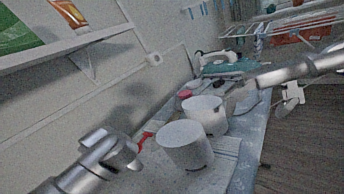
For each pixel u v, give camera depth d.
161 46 0.782
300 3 1.159
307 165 0.927
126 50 0.613
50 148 0.432
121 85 0.606
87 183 0.155
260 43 1.152
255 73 0.224
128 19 0.596
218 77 0.727
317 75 0.205
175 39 0.875
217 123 0.342
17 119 0.374
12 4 0.353
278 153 1.050
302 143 1.057
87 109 0.507
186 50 0.961
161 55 0.770
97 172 0.163
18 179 0.383
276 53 1.522
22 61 0.209
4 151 0.360
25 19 0.372
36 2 0.386
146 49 0.684
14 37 0.228
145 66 0.703
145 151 0.420
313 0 1.175
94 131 0.223
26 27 0.235
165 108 0.601
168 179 0.322
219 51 0.660
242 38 1.295
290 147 1.060
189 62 1.022
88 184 0.155
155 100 0.776
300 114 1.283
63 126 0.454
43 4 0.397
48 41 0.411
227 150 0.336
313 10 1.157
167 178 0.324
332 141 1.004
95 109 0.529
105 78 0.550
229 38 1.633
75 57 0.460
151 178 0.337
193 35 1.038
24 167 0.391
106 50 0.545
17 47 0.231
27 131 0.381
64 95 0.450
